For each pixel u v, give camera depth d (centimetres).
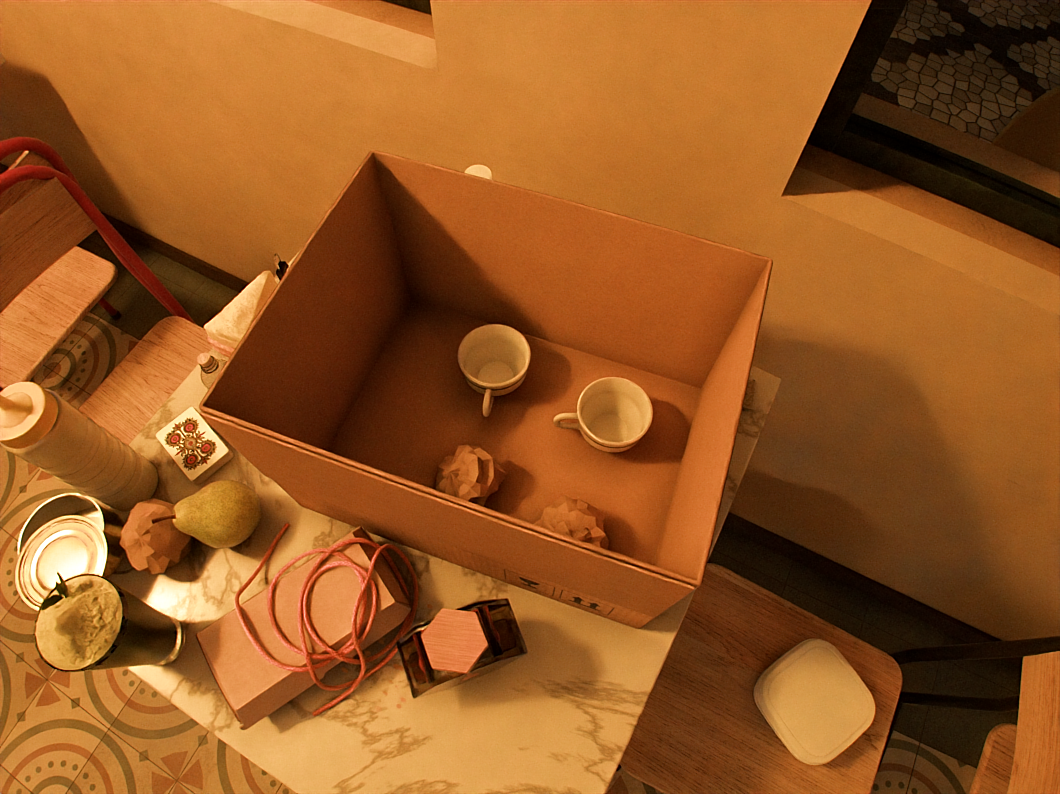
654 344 75.2
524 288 74.3
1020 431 77.9
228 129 109.3
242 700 56.7
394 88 82.0
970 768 124.1
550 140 77.1
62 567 62.8
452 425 76.9
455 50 72.1
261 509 71.8
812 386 91.9
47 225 92.1
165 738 123.7
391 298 78.7
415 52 78.0
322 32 79.9
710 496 49.3
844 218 66.7
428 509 49.3
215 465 73.0
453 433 76.4
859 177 69.8
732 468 75.6
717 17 54.9
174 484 72.8
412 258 76.6
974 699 93.7
